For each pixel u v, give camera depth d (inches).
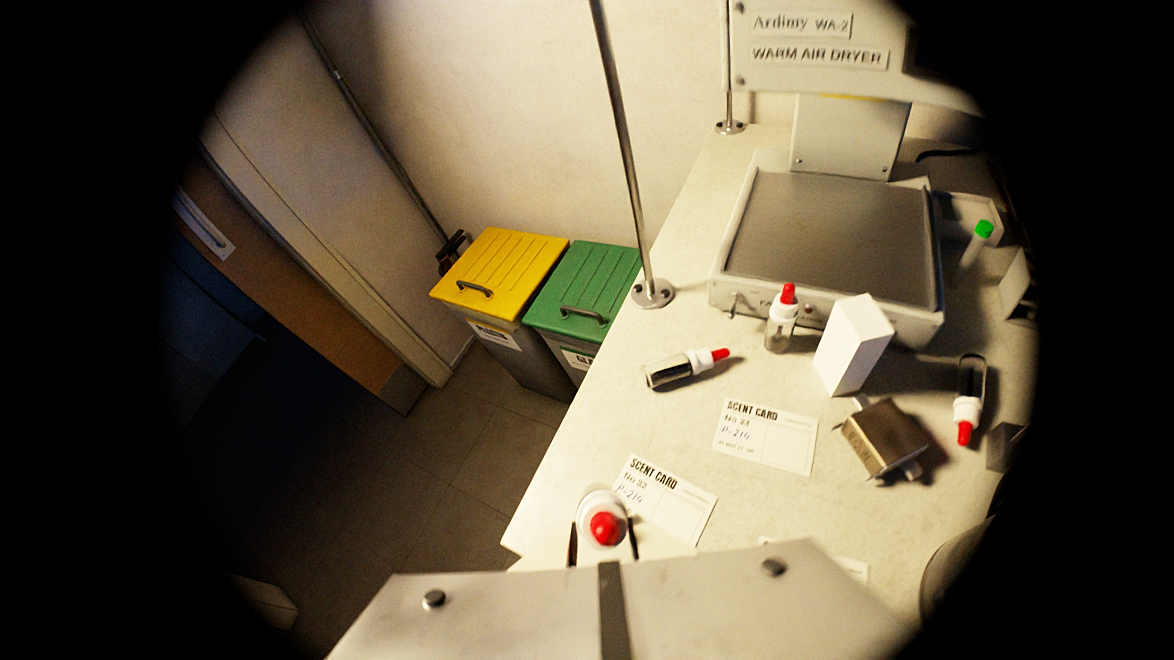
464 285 40.16
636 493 13.34
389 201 48.77
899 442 11.15
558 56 28.51
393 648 3.03
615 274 37.82
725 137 25.44
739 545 11.65
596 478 14.01
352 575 48.02
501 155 39.76
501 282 41.08
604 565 4.19
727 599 3.44
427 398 63.38
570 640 3.13
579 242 42.03
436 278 58.67
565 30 26.58
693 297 17.94
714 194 22.05
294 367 76.67
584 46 27.06
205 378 72.91
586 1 24.31
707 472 13.24
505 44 29.31
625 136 12.33
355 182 44.08
